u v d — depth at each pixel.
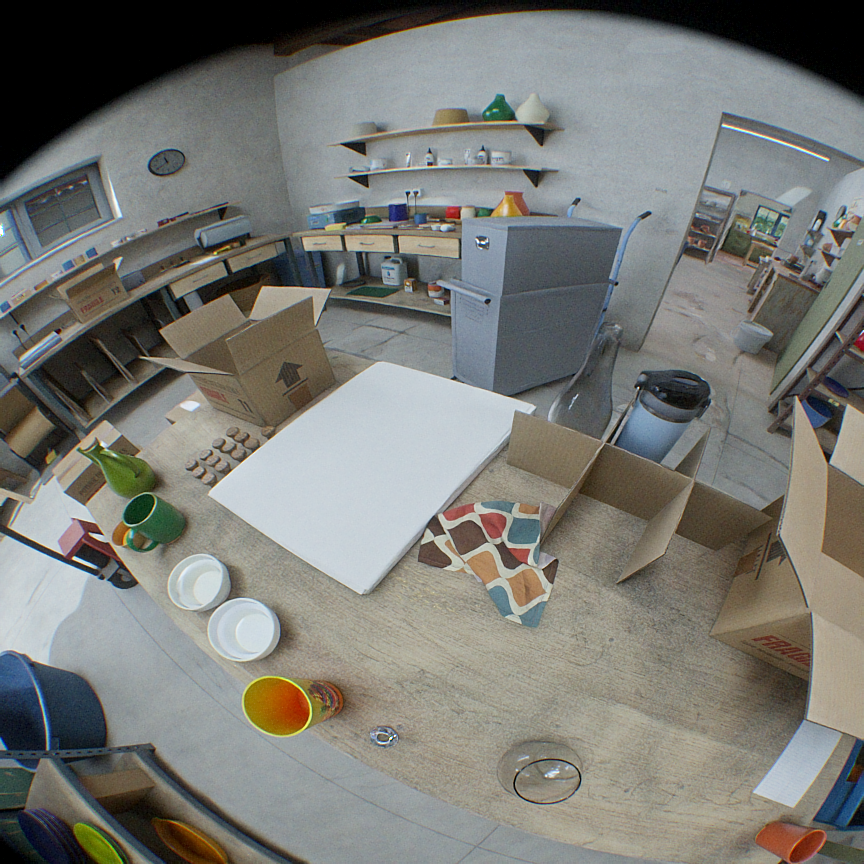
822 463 0.388
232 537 0.526
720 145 2.248
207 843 0.492
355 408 0.654
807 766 0.324
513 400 0.678
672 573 0.525
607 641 0.466
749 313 2.947
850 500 0.428
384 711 0.401
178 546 0.509
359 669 0.431
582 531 0.560
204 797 0.730
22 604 1.009
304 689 0.311
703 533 0.526
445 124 0.913
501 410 0.660
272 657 0.428
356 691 0.413
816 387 1.467
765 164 2.205
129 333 1.501
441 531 0.541
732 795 0.316
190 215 1.331
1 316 0.626
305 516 0.521
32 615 0.994
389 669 0.434
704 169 0.862
